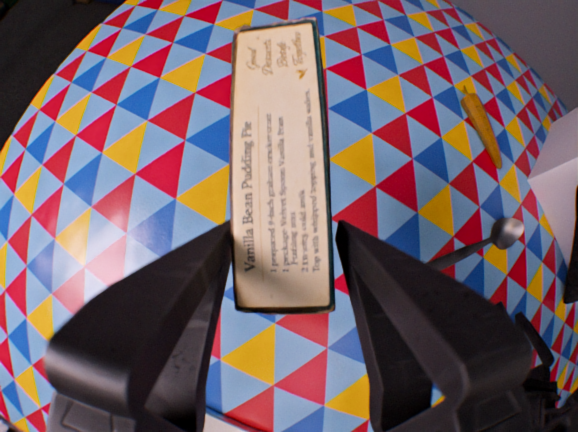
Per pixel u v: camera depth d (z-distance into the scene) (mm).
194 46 320
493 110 369
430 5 416
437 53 377
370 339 75
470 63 388
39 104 276
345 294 280
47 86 283
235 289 89
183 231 273
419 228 305
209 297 82
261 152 91
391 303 63
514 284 310
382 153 318
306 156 89
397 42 367
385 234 298
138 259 261
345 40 351
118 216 266
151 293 53
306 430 244
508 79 403
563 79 387
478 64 392
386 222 301
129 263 258
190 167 286
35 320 223
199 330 74
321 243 87
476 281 302
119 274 254
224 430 223
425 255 299
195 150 291
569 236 307
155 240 267
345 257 97
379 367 69
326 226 87
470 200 323
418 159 323
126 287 53
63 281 241
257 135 91
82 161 271
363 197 303
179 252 72
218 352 253
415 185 315
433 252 301
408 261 71
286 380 255
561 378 291
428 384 67
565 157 270
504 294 304
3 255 229
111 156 277
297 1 361
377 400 67
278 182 89
